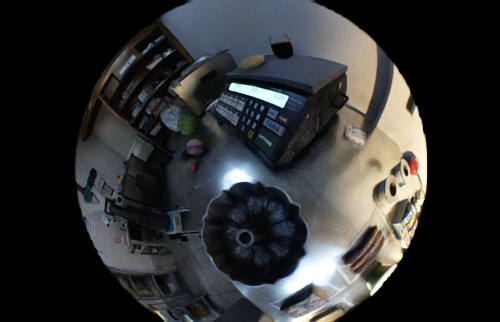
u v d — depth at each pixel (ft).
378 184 0.586
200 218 1.228
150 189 4.541
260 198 0.993
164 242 3.021
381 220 0.428
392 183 0.412
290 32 0.724
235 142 1.512
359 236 0.514
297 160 1.077
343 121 1.008
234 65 1.952
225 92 1.299
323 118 0.837
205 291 2.278
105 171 2.275
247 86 0.977
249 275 0.601
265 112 0.847
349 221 0.634
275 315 0.343
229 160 1.418
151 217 2.170
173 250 3.698
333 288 0.344
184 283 2.630
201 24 0.951
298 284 0.541
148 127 4.442
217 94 2.286
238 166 1.324
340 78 0.576
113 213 0.990
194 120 1.982
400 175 0.356
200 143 1.544
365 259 0.310
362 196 0.653
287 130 0.720
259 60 0.870
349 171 0.804
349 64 0.592
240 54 1.960
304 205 0.881
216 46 1.978
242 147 1.424
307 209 0.856
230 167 1.365
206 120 2.168
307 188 0.931
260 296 0.571
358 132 0.806
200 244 3.406
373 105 0.733
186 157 1.885
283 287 0.572
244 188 0.931
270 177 1.118
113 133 3.024
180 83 1.565
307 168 1.004
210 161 1.554
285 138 0.739
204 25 1.008
